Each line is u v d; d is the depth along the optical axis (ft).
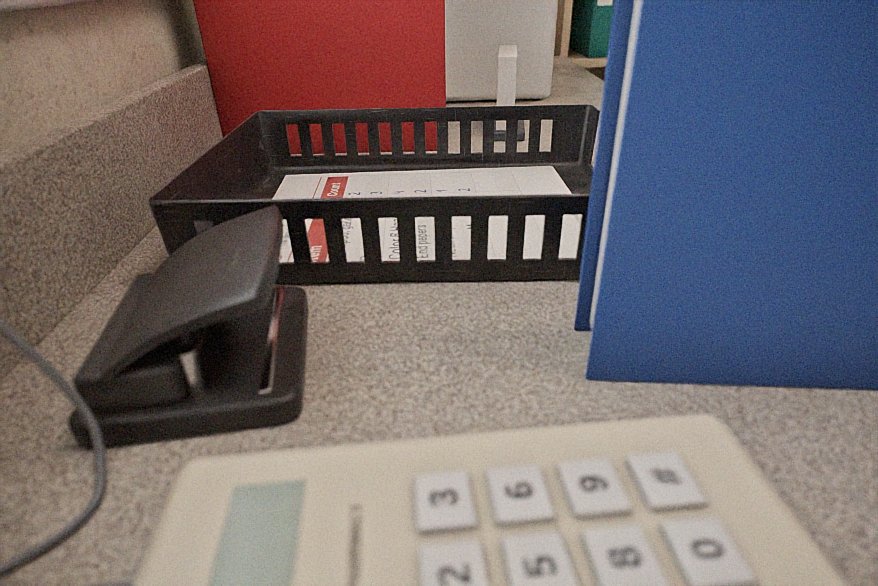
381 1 1.912
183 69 1.936
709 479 0.627
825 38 0.682
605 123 0.901
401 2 1.914
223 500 0.615
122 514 0.759
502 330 1.117
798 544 0.557
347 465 0.654
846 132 0.735
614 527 0.566
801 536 0.566
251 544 0.566
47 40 1.355
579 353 1.047
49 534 0.735
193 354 0.856
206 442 0.870
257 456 0.671
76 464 0.837
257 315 1.084
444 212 1.184
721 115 0.736
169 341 0.889
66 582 0.677
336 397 0.954
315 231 1.506
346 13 1.929
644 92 0.728
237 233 0.995
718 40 0.691
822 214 0.794
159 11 1.939
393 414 0.916
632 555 0.539
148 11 1.861
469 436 0.694
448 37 2.714
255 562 0.549
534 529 0.576
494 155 1.949
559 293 1.236
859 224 0.797
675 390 0.953
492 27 2.698
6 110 1.214
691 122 0.743
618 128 0.888
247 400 0.873
